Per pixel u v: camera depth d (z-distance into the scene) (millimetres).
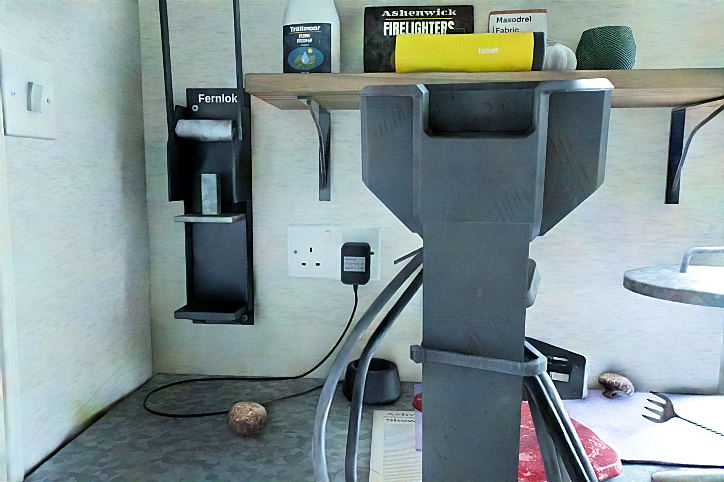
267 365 967
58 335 721
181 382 919
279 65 910
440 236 231
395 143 246
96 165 800
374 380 835
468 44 700
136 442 721
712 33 853
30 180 664
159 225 955
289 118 918
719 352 903
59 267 720
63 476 642
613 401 850
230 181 932
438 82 698
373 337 316
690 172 877
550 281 912
